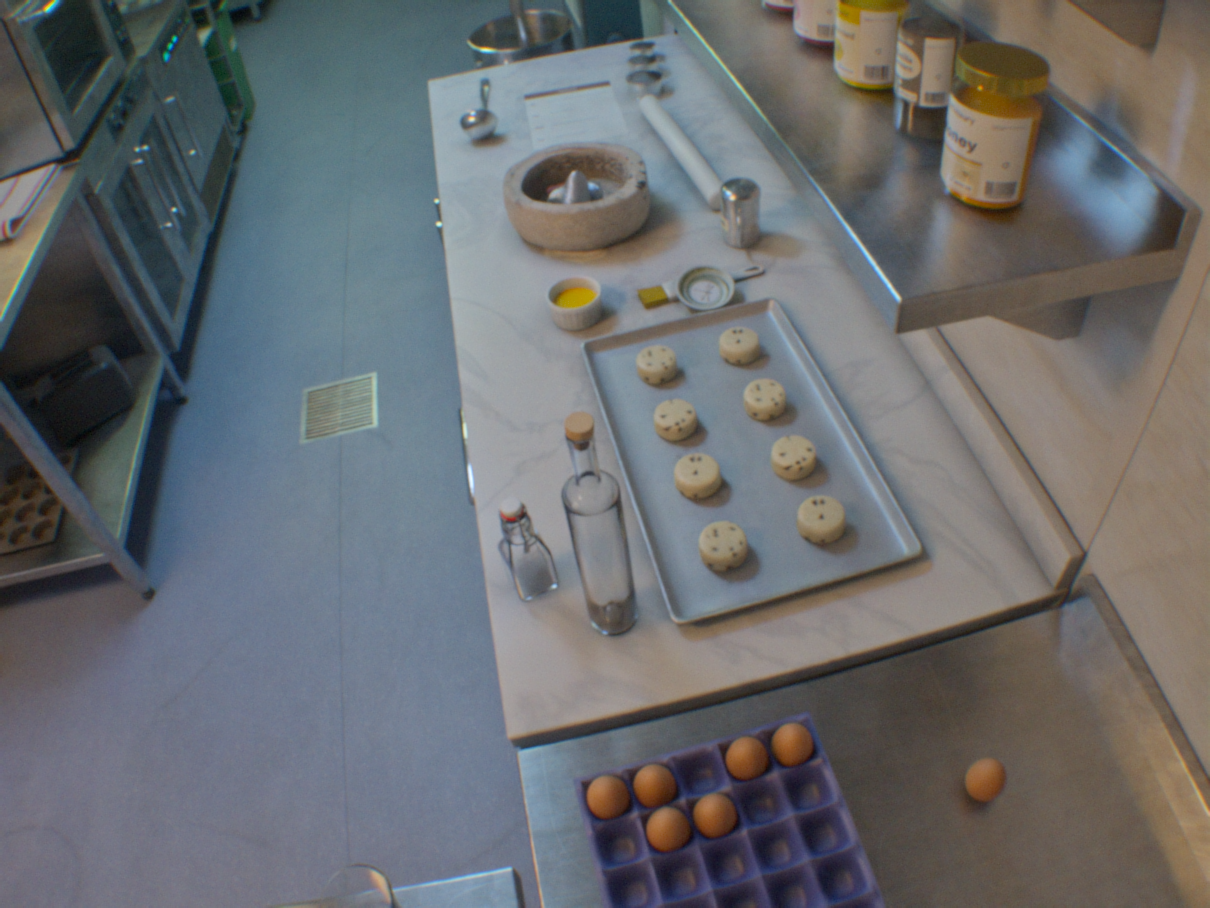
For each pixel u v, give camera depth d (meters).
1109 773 0.843
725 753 0.907
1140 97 0.684
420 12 5.140
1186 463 0.746
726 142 1.790
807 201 0.811
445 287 3.079
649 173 1.735
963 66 0.659
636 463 1.220
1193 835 0.764
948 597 1.021
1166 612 0.815
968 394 1.143
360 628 2.163
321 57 4.841
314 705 2.027
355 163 3.820
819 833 0.853
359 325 2.994
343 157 3.880
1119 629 0.893
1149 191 0.687
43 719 2.054
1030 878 0.786
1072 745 0.872
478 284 1.544
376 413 2.684
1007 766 0.870
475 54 2.445
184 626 2.219
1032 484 1.030
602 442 1.256
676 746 0.941
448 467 2.497
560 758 0.947
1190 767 0.773
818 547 1.092
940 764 0.885
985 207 0.727
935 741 0.903
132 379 2.609
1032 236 0.701
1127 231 0.695
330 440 2.628
